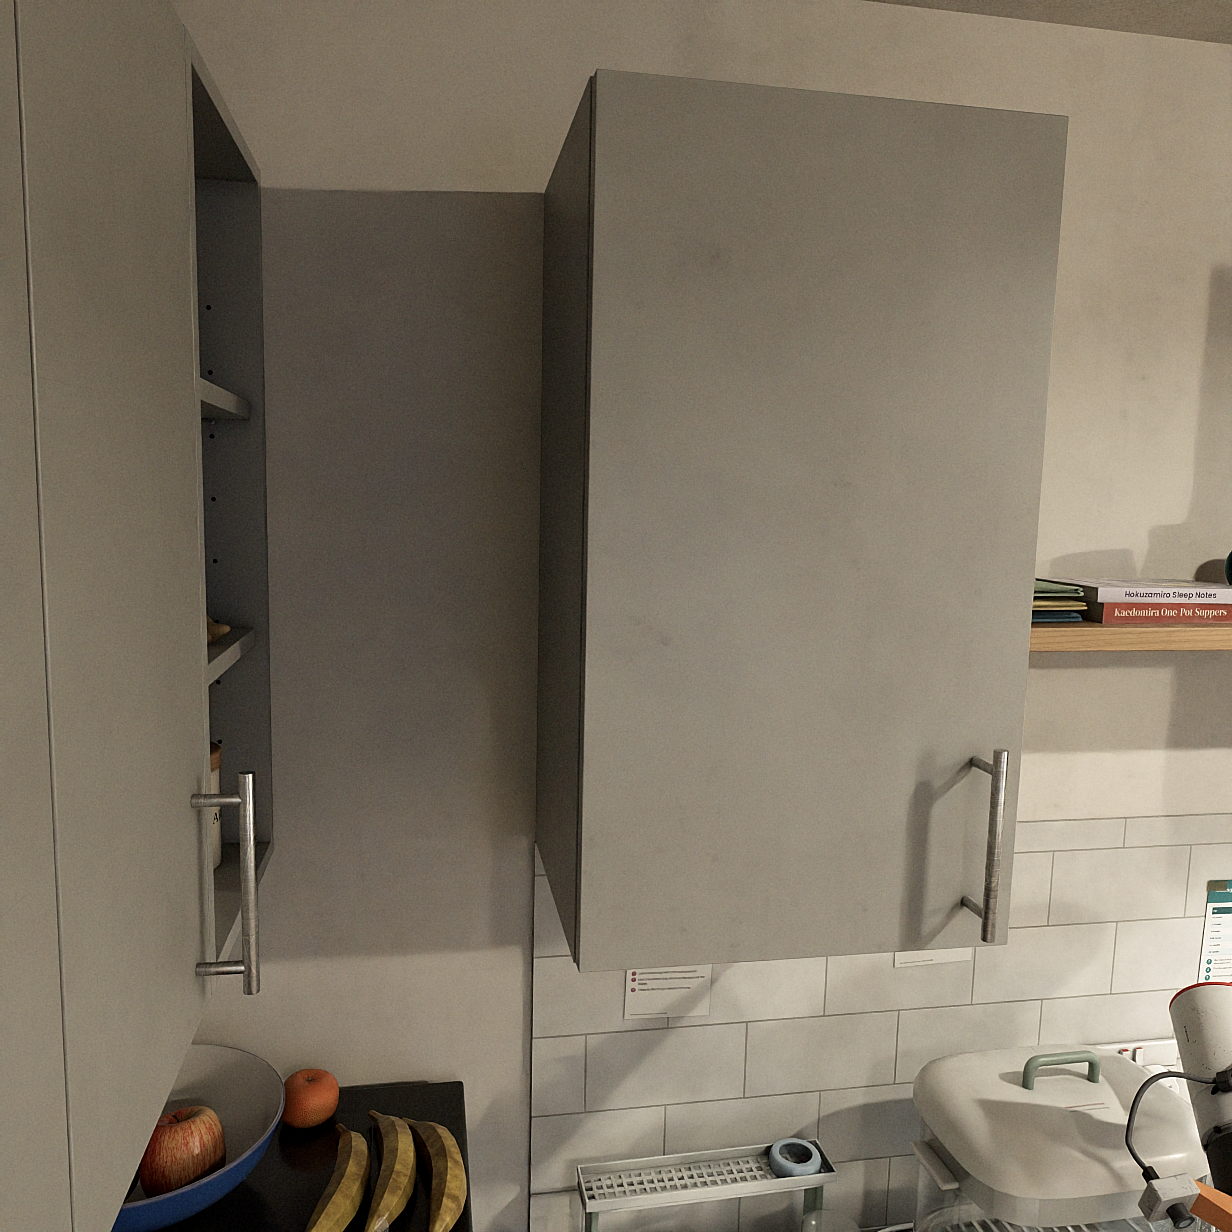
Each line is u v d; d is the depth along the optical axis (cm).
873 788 86.8
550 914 116.8
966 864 89.4
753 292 79.6
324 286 104.8
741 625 82.8
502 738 114.2
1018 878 127.6
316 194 103.6
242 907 73.4
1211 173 121.4
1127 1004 132.9
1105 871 129.8
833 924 87.8
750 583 82.5
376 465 108.0
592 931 83.8
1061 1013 131.3
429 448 108.8
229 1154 97.0
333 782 111.4
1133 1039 133.8
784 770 85.1
